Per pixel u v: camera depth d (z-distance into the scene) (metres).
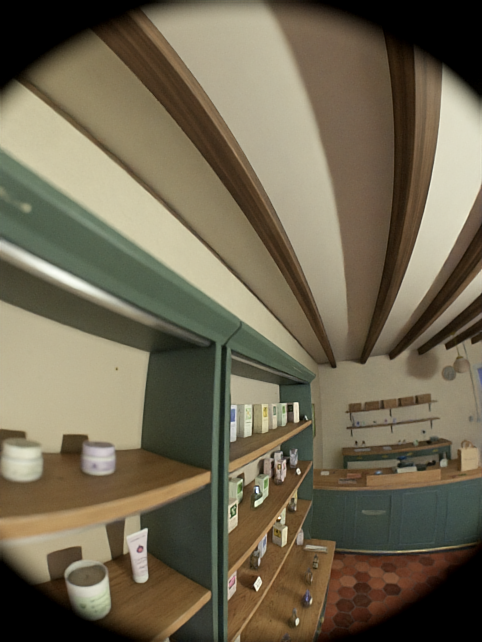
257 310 1.465
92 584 0.149
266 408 0.916
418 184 0.462
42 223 0.148
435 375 2.829
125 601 0.165
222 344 0.471
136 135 0.474
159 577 0.251
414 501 1.207
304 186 0.676
